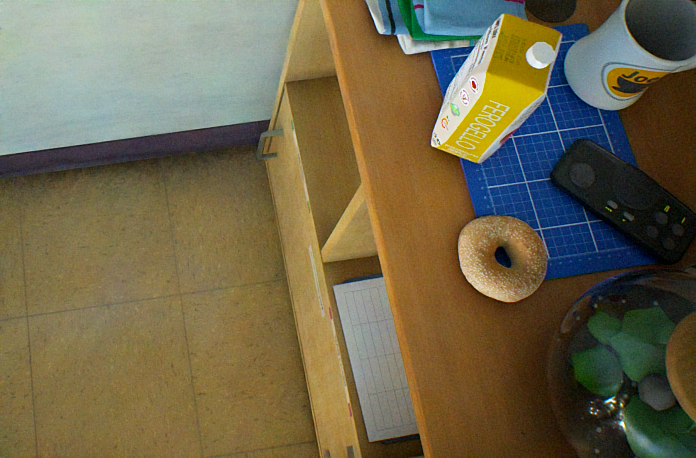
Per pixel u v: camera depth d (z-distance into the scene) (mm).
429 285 899
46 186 1895
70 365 1752
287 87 1454
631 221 905
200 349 1764
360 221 1132
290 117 1450
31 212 1873
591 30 1012
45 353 1761
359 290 1321
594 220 922
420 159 951
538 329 882
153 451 1690
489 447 839
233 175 1905
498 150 952
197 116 1773
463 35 980
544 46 777
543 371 866
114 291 1808
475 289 897
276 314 1790
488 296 895
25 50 1409
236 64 1572
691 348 680
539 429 846
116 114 1704
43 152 1823
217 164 1915
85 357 1758
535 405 854
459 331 881
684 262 908
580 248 910
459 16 995
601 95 944
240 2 1365
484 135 865
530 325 883
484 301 893
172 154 1921
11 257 1836
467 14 996
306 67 1416
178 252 1840
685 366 675
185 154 1924
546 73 779
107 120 1725
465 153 919
